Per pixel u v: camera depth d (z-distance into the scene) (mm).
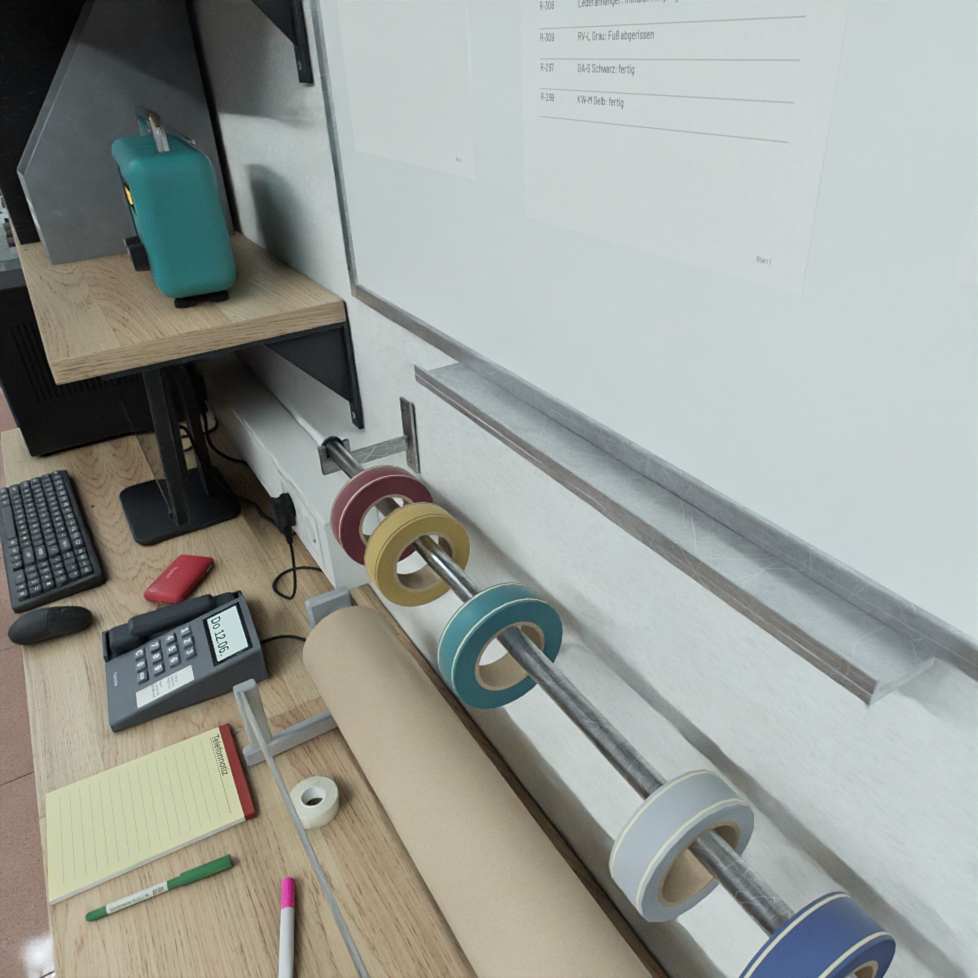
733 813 384
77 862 819
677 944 627
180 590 1201
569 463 461
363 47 598
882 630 325
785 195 312
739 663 449
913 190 267
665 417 419
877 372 300
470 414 529
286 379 1205
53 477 1526
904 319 284
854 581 336
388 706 723
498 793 642
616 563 532
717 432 388
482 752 697
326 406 1052
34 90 1096
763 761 457
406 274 658
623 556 522
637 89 364
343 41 626
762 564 368
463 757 670
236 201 1139
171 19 1000
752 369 355
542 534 614
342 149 697
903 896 392
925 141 259
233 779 901
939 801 354
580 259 442
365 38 591
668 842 366
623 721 592
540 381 521
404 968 718
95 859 821
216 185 801
